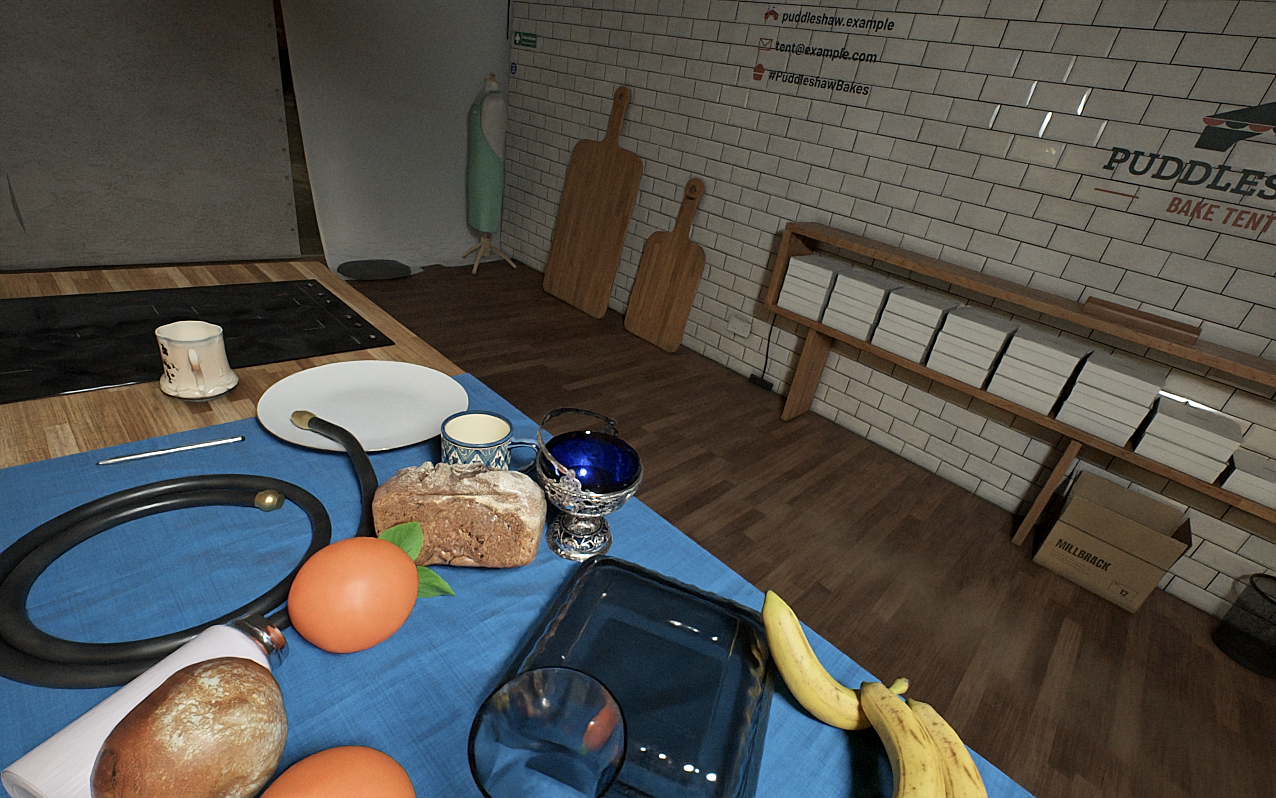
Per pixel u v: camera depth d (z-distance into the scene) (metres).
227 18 3.180
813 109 2.933
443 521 0.567
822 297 2.837
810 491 2.581
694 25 3.274
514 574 0.624
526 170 4.568
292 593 0.471
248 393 0.831
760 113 3.133
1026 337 2.323
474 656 0.528
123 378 0.798
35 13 2.697
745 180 3.287
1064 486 2.575
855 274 2.809
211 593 0.533
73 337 0.866
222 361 0.794
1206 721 1.829
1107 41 2.143
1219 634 2.229
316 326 1.054
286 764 0.421
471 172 4.145
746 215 3.335
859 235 2.925
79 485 0.618
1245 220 2.013
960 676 1.799
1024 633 2.028
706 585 0.665
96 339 0.873
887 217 2.816
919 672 1.782
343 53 3.618
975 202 2.551
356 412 0.825
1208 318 2.135
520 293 4.199
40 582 0.511
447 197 4.520
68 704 0.429
